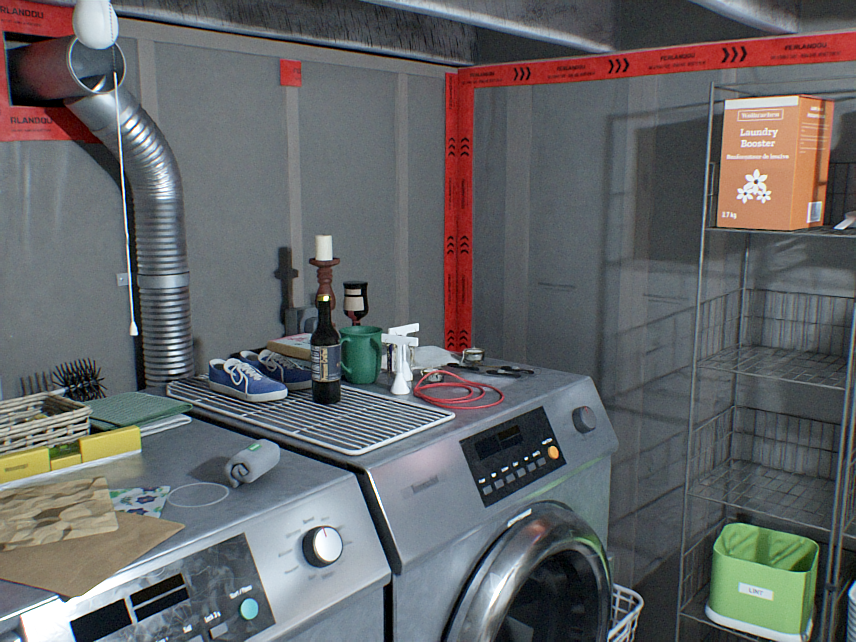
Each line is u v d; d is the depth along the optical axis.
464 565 1.320
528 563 1.355
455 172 2.477
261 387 1.473
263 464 1.115
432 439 1.309
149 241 1.621
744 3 1.561
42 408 1.340
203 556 0.964
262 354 1.594
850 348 1.553
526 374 1.715
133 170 1.567
